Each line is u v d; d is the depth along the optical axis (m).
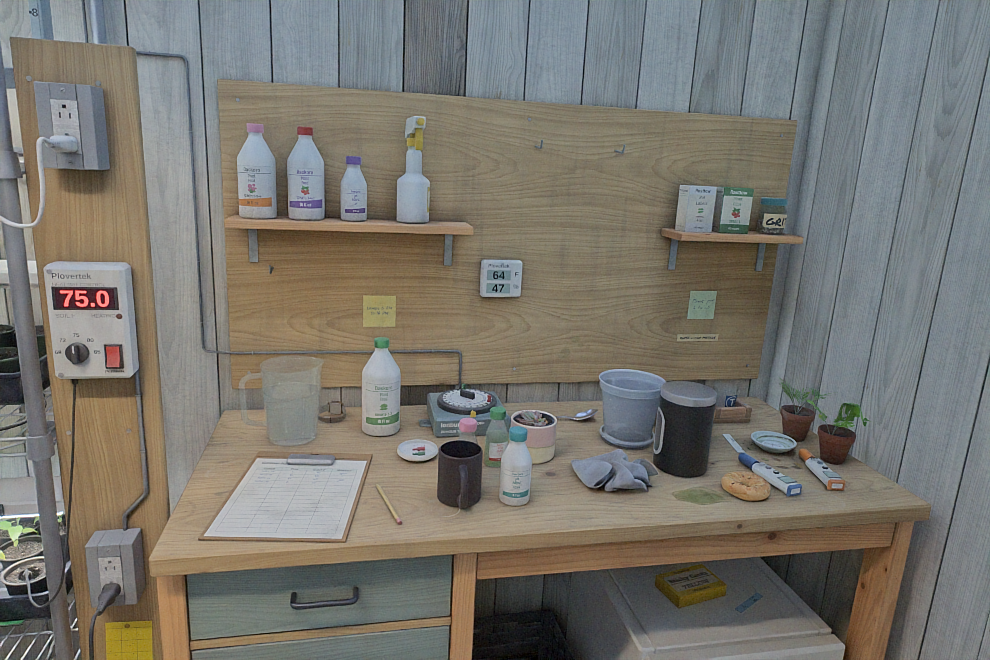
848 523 1.258
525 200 1.592
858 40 1.550
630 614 1.493
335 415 1.568
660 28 1.574
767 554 1.282
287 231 1.498
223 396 1.578
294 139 1.454
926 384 1.365
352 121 1.469
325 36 1.433
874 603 1.384
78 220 1.019
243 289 1.510
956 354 1.297
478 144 1.537
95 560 1.105
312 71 1.445
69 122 0.942
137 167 1.018
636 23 1.560
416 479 1.280
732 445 1.514
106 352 1.033
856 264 1.555
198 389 1.562
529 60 1.531
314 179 1.400
